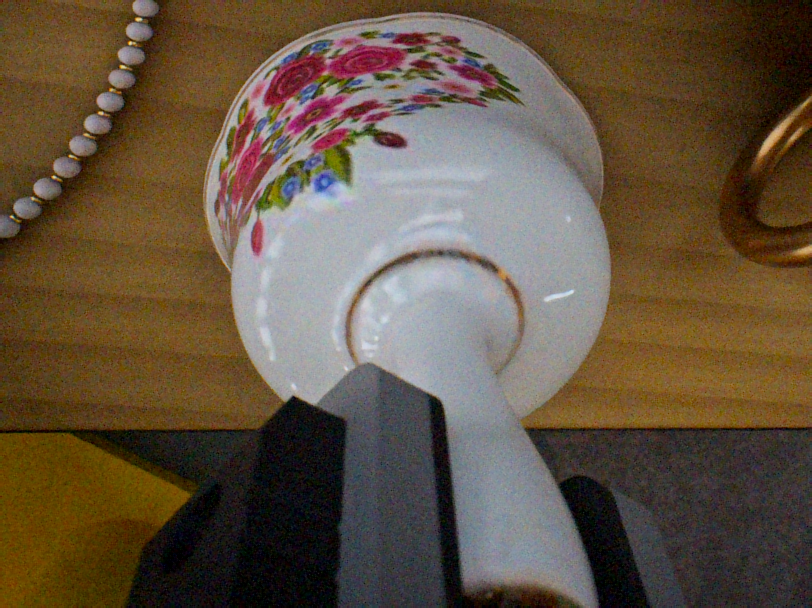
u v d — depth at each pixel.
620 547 0.075
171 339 0.181
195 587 0.055
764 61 0.194
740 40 0.192
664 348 0.201
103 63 0.170
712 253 0.199
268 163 0.137
